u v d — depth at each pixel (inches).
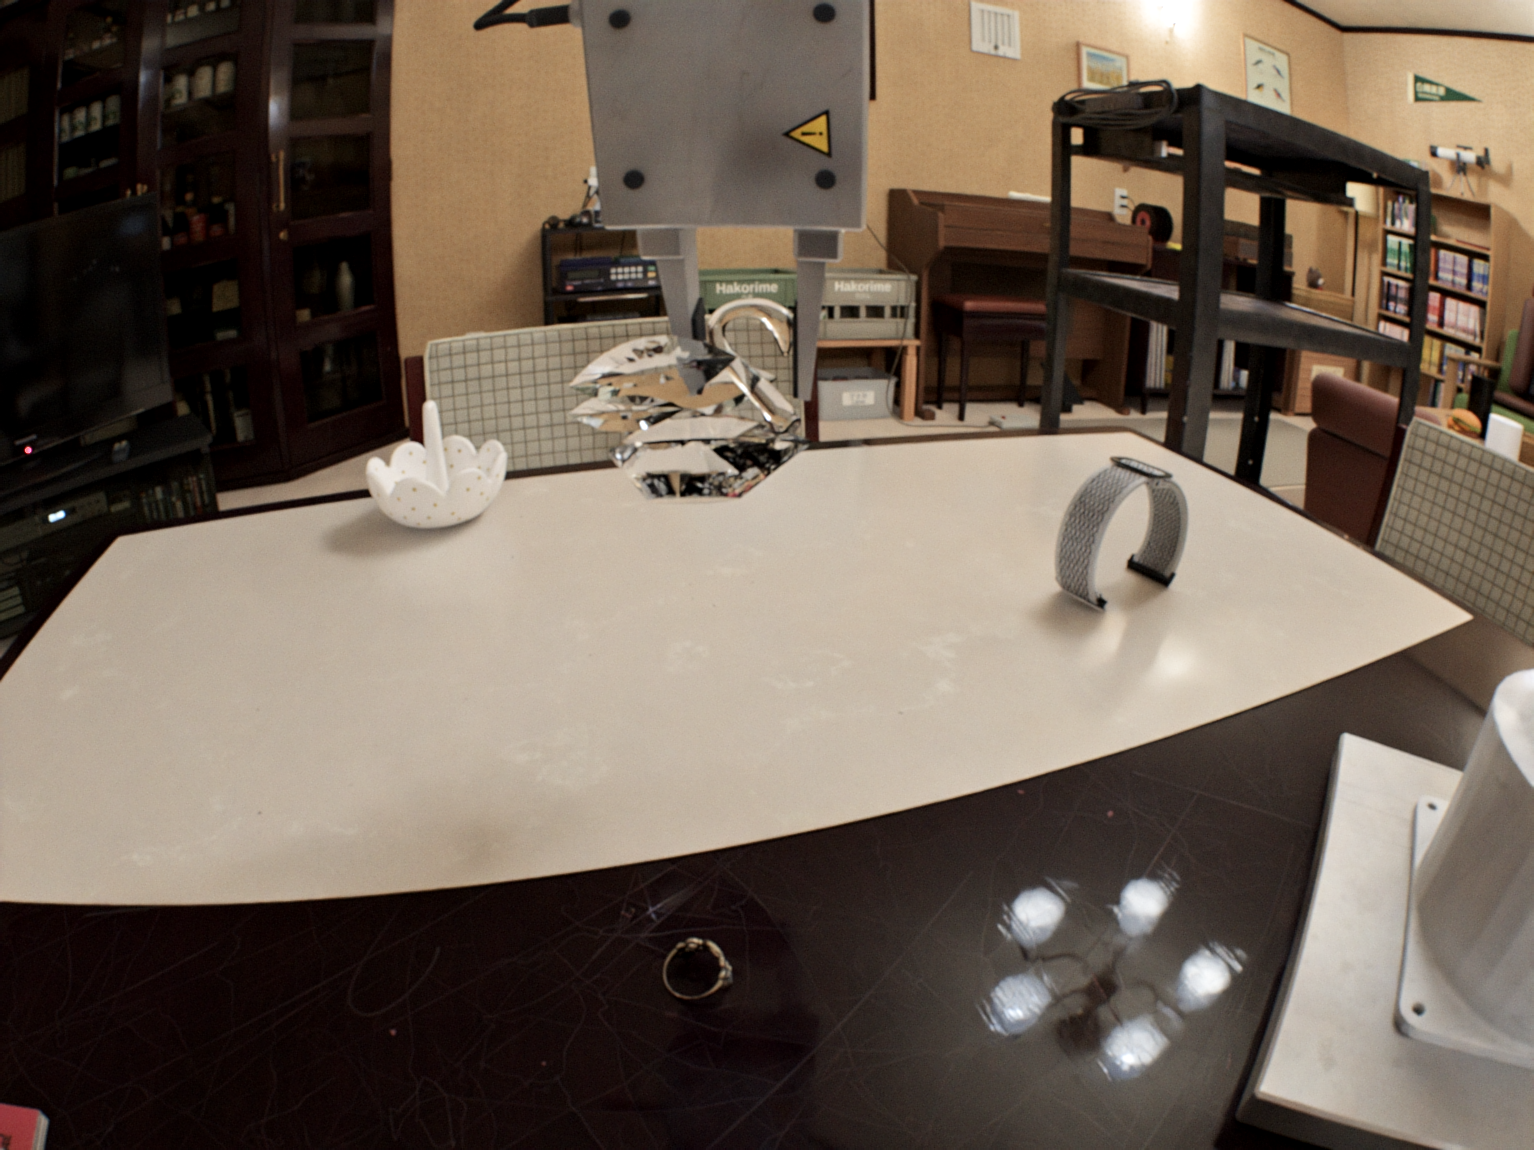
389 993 8.67
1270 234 67.94
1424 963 6.96
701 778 12.76
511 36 99.82
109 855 9.88
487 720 14.05
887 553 20.46
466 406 34.07
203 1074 6.94
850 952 9.62
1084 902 10.10
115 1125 5.83
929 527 22.00
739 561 20.04
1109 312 132.04
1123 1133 6.78
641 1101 7.62
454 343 33.38
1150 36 120.47
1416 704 13.50
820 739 13.67
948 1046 8.21
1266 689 14.45
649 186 9.32
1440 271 117.83
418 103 100.45
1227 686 14.65
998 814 11.89
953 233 110.81
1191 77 125.46
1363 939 7.83
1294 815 11.12
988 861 10.99
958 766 12.92
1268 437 125.31
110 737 12.66
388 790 12.19
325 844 10.92
